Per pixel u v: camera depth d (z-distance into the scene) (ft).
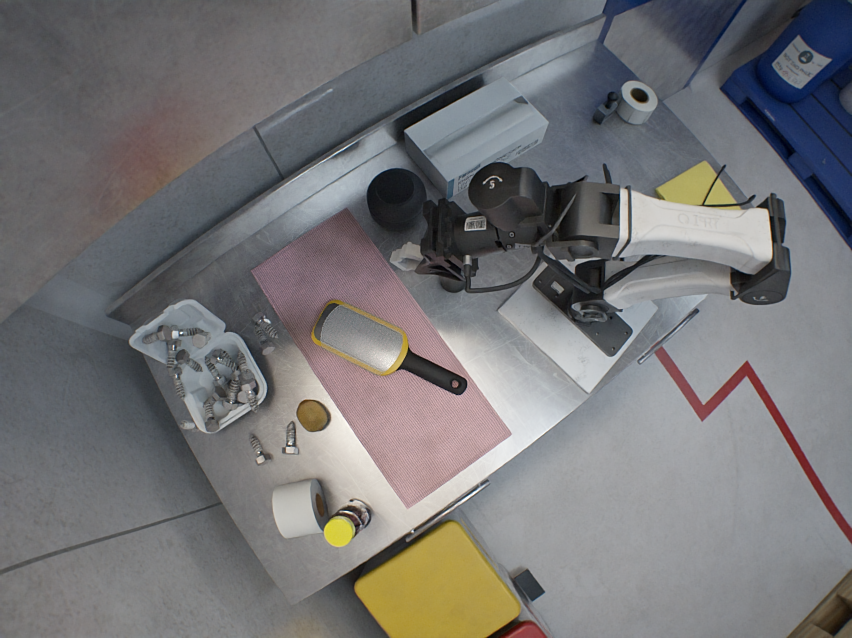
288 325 2.681
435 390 2.592
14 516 1.241
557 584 4.984
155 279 2.514
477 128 2.747
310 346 2.652
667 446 5.340
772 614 4.752
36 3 0.509
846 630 4.303
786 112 5.988
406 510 2.453
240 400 2.437
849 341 5.608
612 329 2.601
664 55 4.865
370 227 2.827
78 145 0.738
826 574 4.846
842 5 4.572
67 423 1.822
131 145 0.836
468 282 1.821
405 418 2.558
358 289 2.728
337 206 2.862
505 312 2.662
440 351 2.642
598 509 5.185
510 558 5.071
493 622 3.161
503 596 3.211
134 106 0.762
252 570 2.583
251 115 1.004
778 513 5.074
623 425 5.412
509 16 2.764
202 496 2.654
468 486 2.481
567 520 5.164
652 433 5.382
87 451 1.852
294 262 2.769
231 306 2.720
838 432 5.298
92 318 2.583
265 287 2.735
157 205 2.349
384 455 2.512
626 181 2.901
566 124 3.001
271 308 2.716
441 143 2.768
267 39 0.839
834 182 5.697
